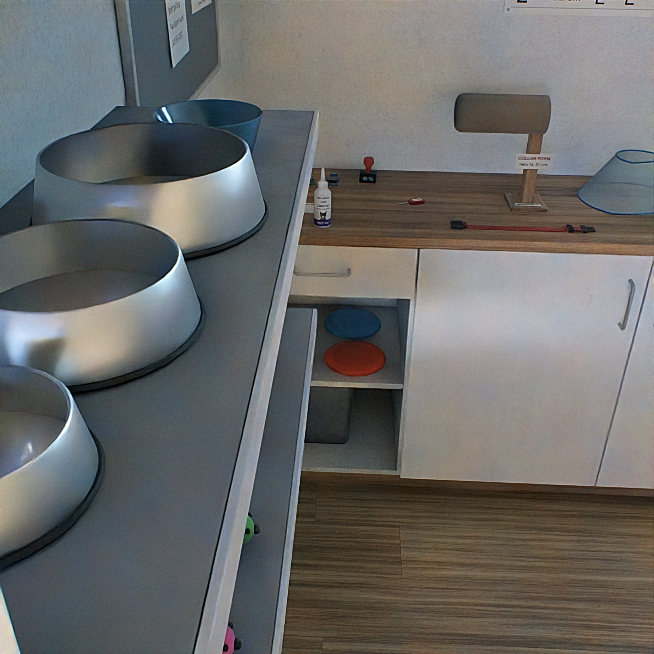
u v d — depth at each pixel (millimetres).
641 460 2224
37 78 792
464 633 1936
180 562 343
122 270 594
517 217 2015
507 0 2080
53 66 832
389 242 1897
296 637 1919
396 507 2328
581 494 2389
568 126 2252
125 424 431
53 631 311
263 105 2264
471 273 1941
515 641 1917
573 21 2105
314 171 2321
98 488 379
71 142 713
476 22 2118
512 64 2170
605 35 2119
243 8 2128
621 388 2099
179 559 345
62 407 414
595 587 2070
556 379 2093
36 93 790
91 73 952
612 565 2138
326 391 2299
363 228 1936
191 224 615
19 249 552
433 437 2217
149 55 1170
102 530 360
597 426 2168
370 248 1919
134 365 467
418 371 2102
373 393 2666
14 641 206
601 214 2042
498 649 1897
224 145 740
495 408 2153
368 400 2629
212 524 364
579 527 2264
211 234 628
